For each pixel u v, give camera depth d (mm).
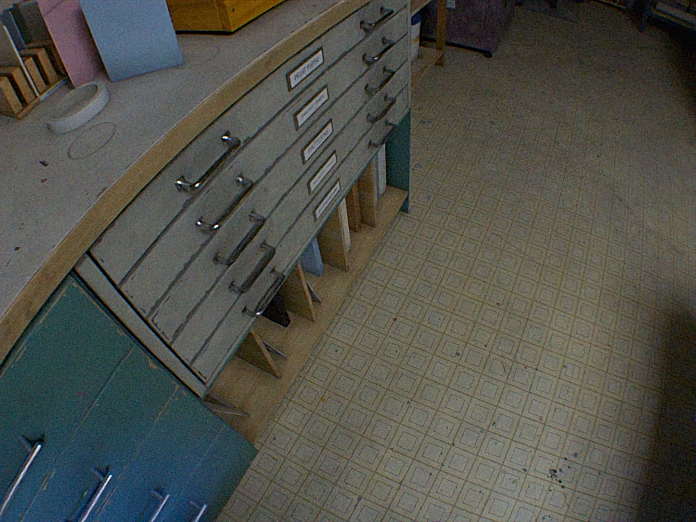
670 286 1222
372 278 1341
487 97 1907
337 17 592
